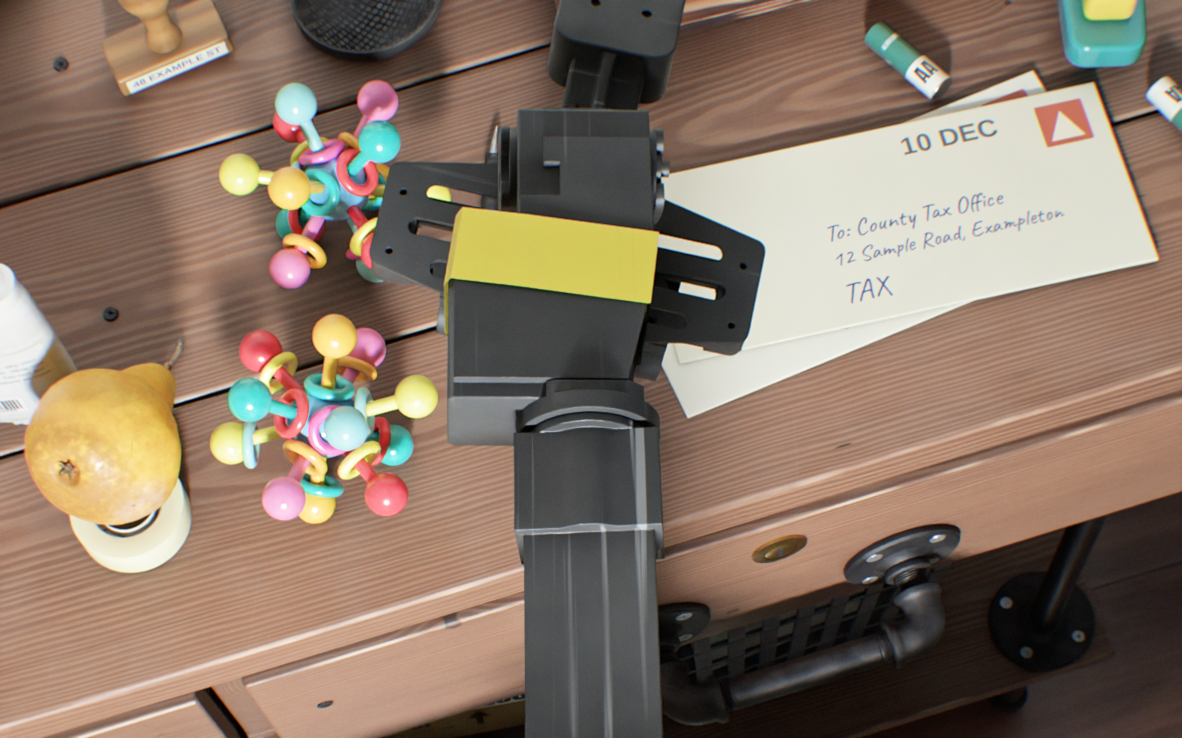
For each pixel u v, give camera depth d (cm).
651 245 68.0
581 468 64.9
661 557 66.4
